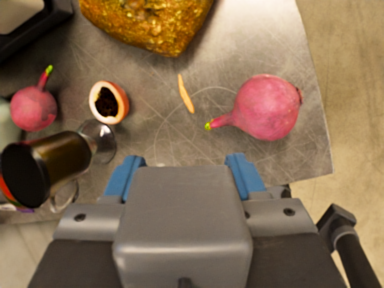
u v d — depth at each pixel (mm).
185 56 317
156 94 340
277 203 97
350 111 1078
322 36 1028
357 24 971
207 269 54
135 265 53
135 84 343
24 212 461
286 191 762
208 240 54
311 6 1004
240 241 53
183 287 53
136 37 265
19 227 649
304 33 275
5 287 557
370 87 1026
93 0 248
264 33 287
